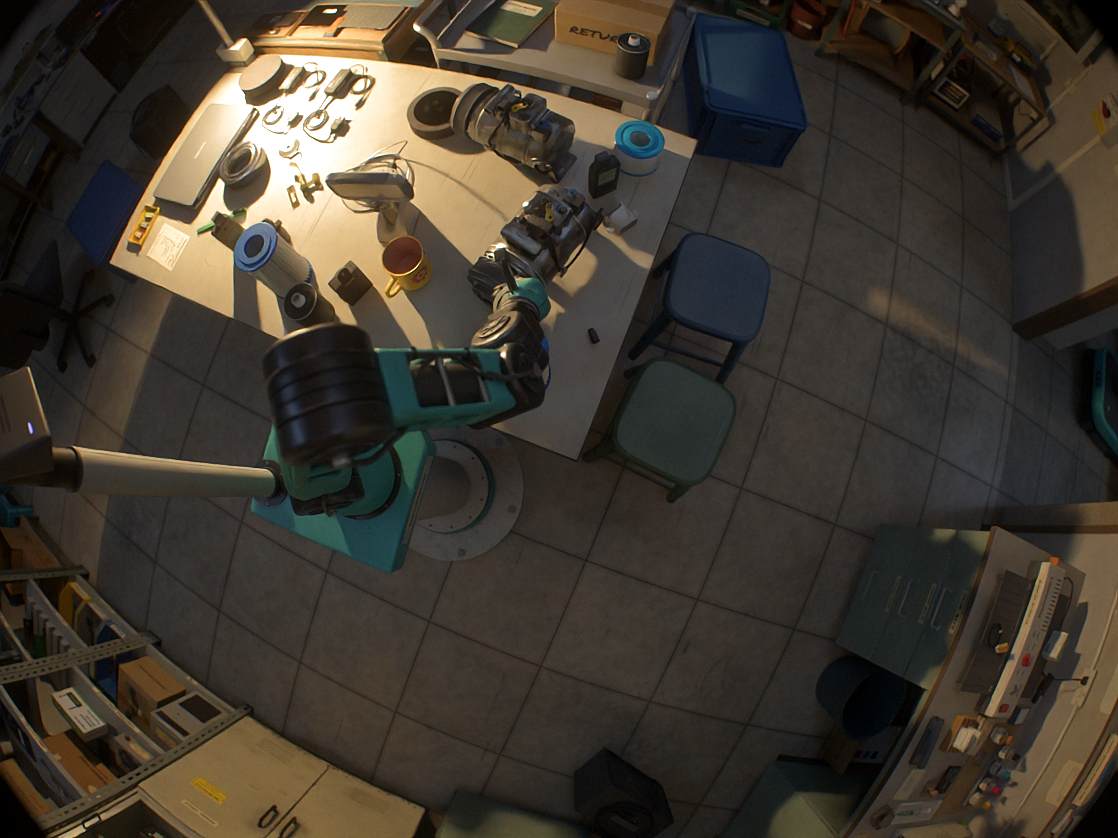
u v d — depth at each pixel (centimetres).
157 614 178.0
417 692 175.7
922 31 152.8
